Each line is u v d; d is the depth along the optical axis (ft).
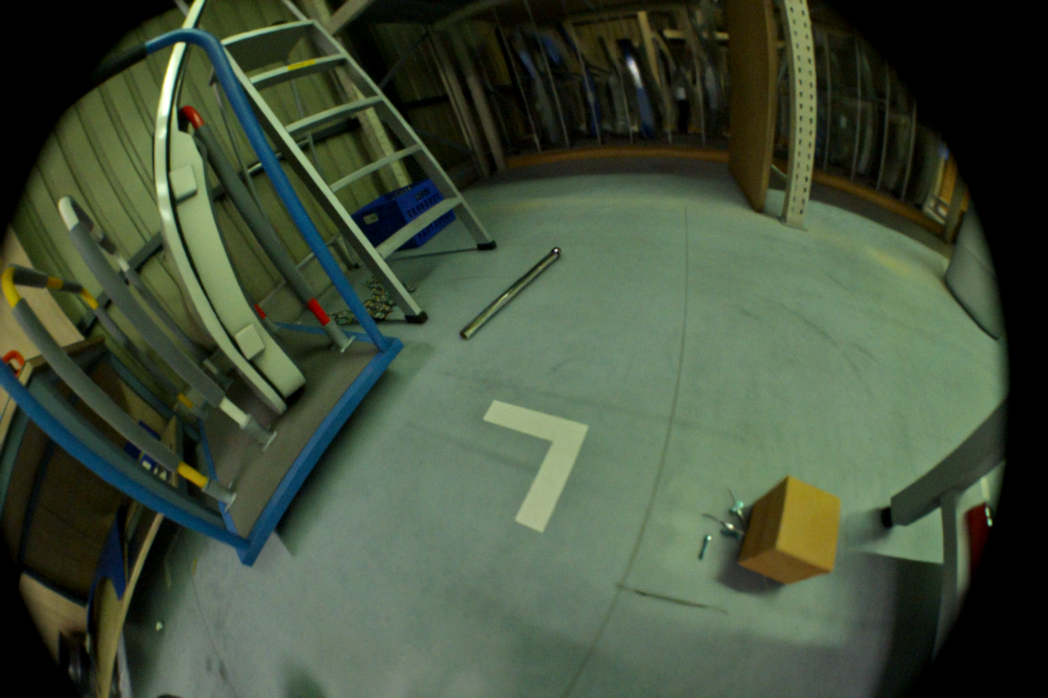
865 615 0.394
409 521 1.650
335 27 2.203
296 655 1.171
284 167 3.794
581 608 1.106
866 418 0.939
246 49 1.016
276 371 1.794
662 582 1.054
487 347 2.418
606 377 1.878
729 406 1.449
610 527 1.308
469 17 3.814
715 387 1.557
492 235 4.031
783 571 0.720
